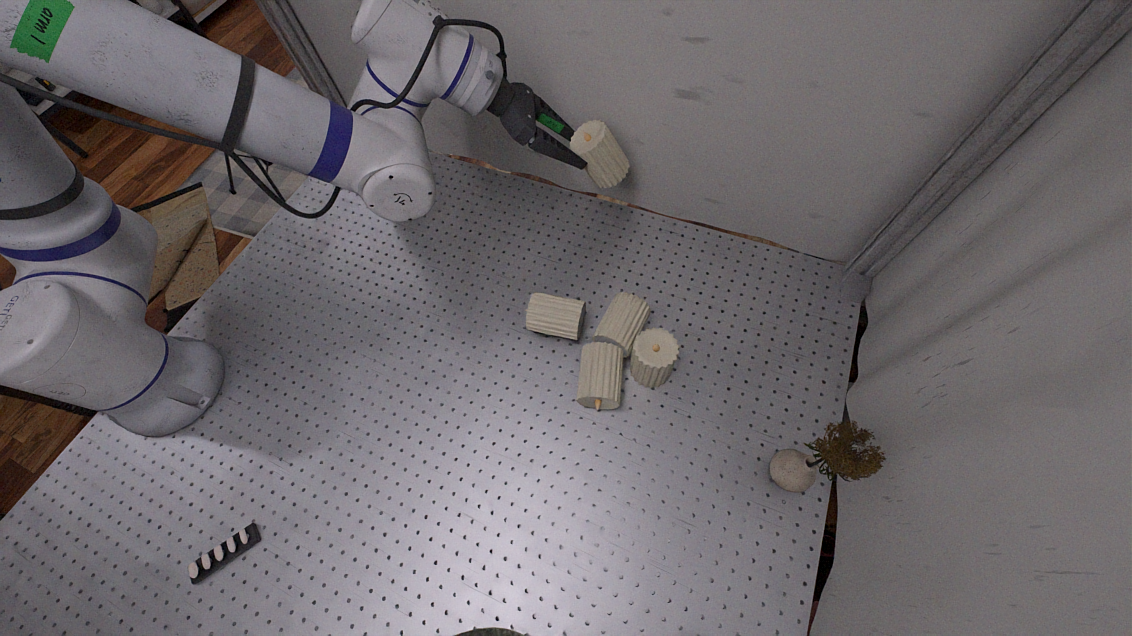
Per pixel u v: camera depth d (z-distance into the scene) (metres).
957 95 0.569
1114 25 0.431
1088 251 0.392
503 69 0.737
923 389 0.574
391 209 0.612
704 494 0.710
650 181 0.914
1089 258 0.388
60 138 2.325
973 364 0.497
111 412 0.752
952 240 0.630
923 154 0.649
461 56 0.612
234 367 0.885
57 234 0.648
